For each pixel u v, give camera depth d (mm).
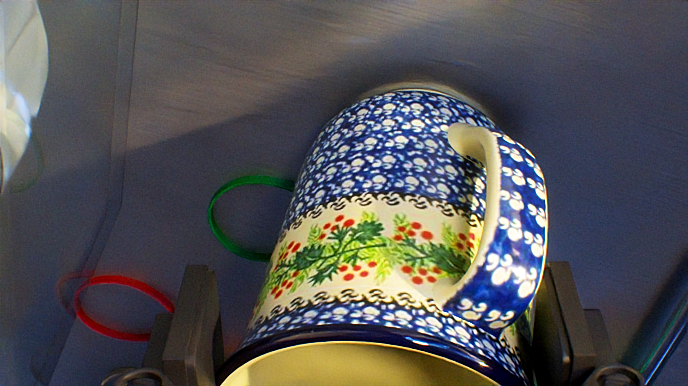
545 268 255
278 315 253
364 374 321
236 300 421
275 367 298
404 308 243
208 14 318
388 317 239
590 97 318
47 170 382
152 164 371
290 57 325
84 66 341
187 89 342
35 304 448
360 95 332
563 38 304
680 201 343
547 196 352
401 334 233
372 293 247
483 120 309
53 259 421
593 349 224
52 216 401
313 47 321
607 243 364
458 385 312
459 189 281
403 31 311
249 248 396
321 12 311
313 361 314
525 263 242
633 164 335
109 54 336
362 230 266
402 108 303
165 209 387
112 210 393
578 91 317
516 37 306
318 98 336
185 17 320
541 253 247
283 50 324
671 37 297
